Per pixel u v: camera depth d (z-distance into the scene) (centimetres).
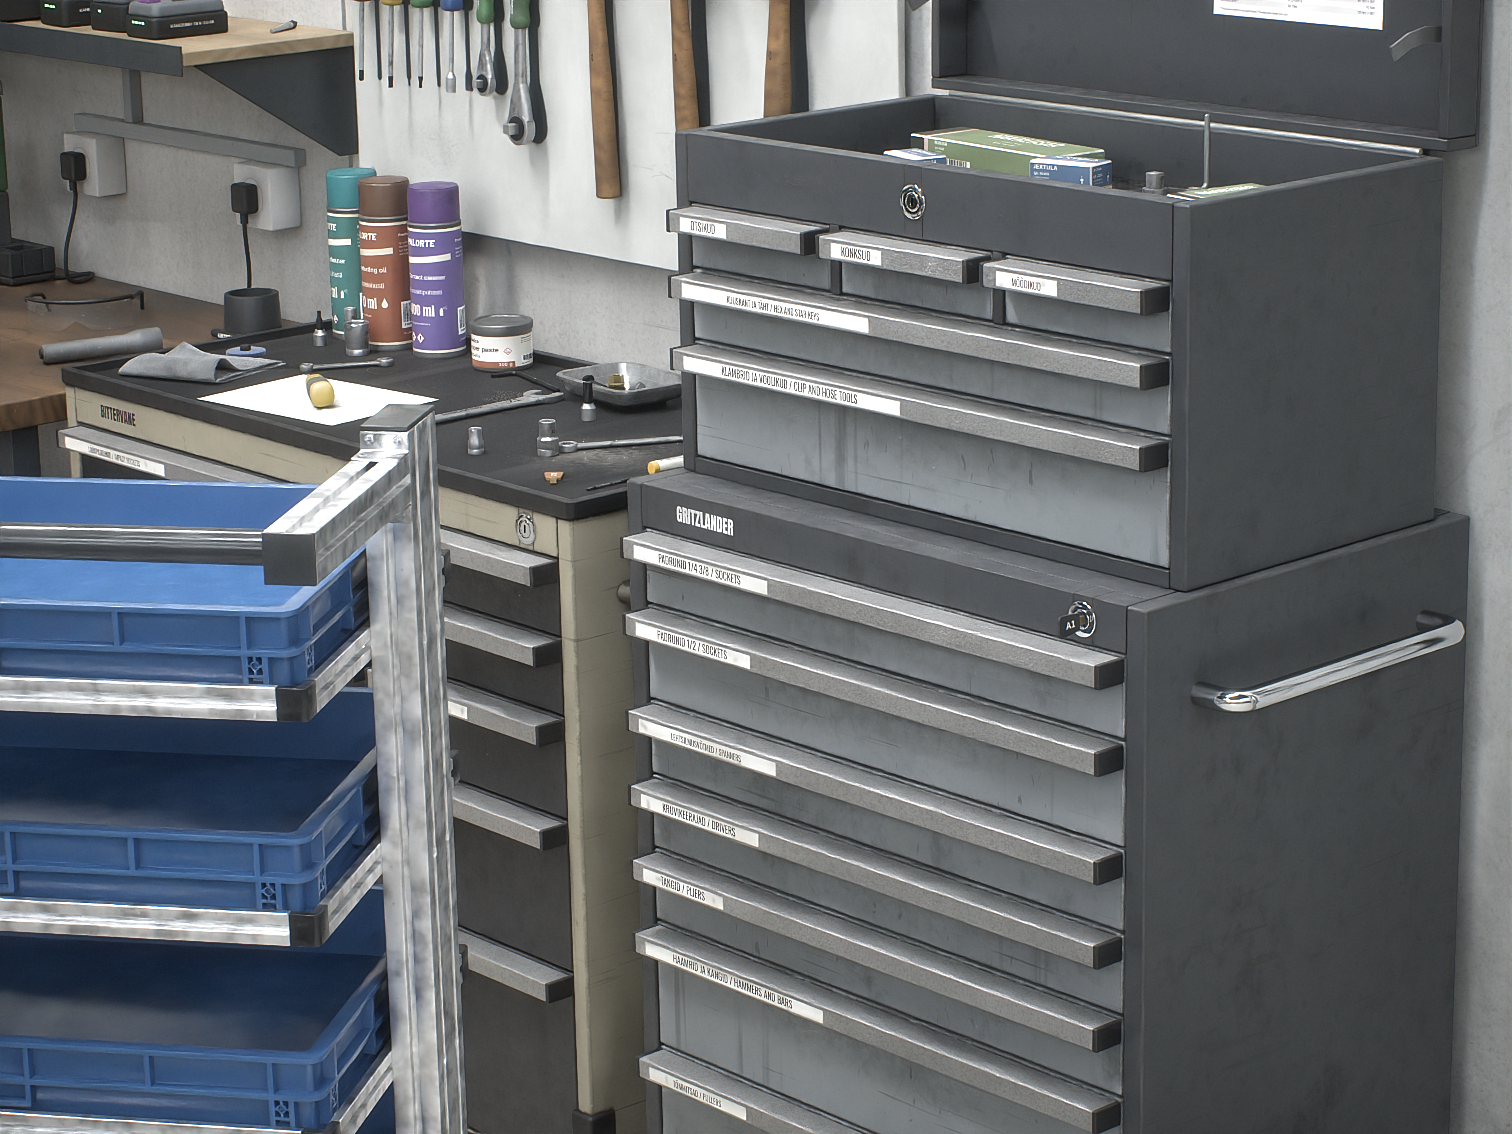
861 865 344.8
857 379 345.8
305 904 285.9
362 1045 298.8
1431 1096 357.6
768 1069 366.4
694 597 361.0
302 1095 288.5
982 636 326.3
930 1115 349.1
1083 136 365.7
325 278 484.9
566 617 377.1
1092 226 320.1
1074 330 324.3
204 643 280.8
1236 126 352.2
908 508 344.9
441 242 445.1
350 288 459.2
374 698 295.7
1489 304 342.7
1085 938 325.0
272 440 411.9
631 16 423.2
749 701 357.6
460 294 448.5
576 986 388.1
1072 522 329.0
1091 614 319.8
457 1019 308.9
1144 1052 325.8
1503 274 340.8
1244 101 356.7
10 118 538.1
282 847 284.1
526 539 379.3
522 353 440.5
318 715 321.6
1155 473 320.2
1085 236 320.9
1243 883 331.1
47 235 536.4
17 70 534.1
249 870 285.1
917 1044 343.5
